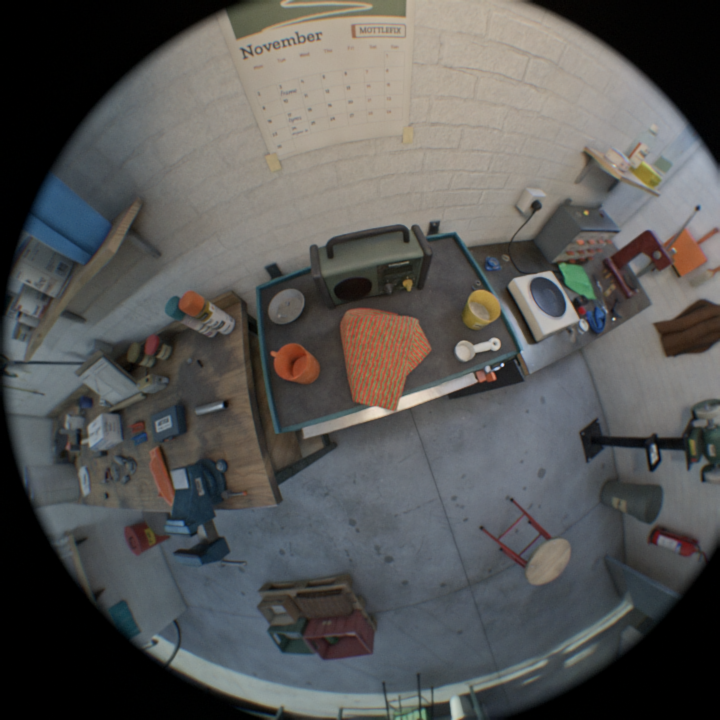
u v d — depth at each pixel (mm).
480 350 501
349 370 483
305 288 582
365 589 1003
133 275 322
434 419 1374
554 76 148
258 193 341
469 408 1388
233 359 570
